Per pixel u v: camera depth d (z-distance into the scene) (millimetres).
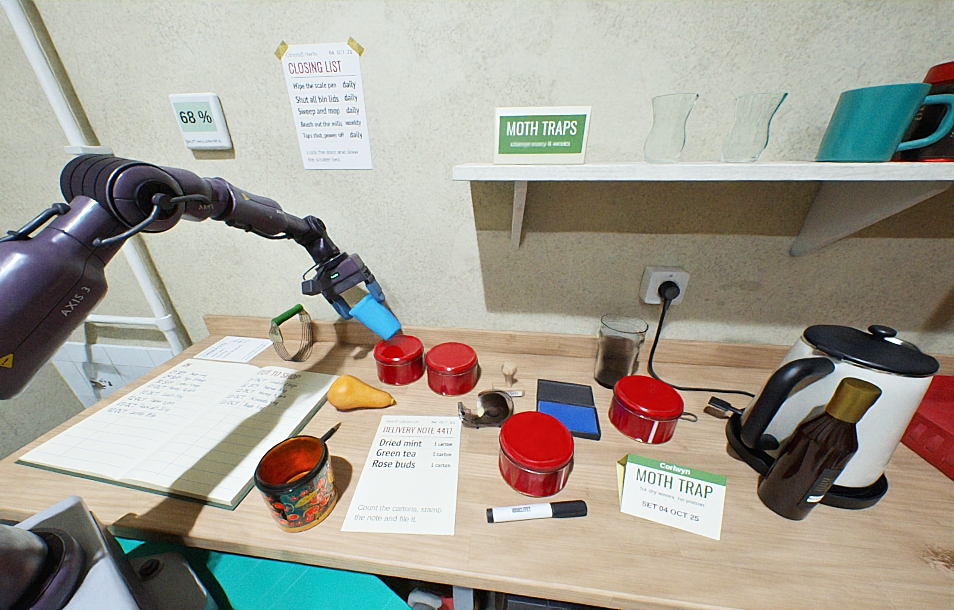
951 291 632
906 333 679
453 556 397
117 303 913
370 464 516
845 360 408
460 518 439
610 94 560
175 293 871
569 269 707
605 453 532
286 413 603
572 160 477
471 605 474
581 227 665
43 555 287
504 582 377
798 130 550
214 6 574
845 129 445
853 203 523
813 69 514
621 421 565
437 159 641
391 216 704
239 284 833
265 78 615
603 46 533
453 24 544
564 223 666
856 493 447
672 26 512
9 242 263
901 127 419
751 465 504
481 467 510
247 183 711
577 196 640
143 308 909
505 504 456
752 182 592
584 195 637
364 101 611
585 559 393
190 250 805
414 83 589
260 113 644
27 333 260
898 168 397
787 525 427
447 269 743
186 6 579
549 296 741
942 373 689
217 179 426
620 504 454
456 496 467
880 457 422
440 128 616
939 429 497
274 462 442
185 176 362
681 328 736
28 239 273
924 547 402
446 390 655
